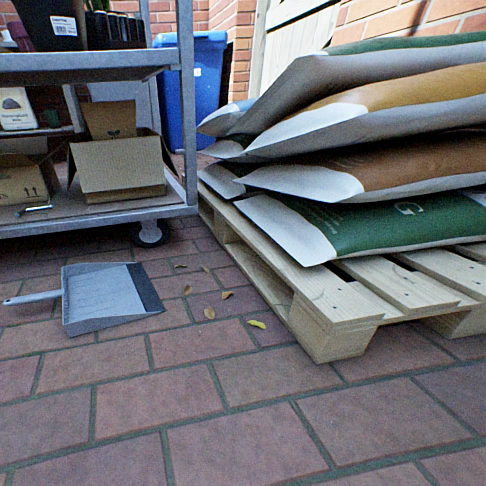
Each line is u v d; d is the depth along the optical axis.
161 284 0.732
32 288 0.752
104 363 0.523
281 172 0.620
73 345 0.570
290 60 1.675
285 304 0.610
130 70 0.795
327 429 0.403
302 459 0.374
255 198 0.774
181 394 0.460
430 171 0.472
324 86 0.548
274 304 0.613
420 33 0.825
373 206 0.565
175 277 0.756
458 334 0.521
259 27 1.837
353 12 1.009
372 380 0.467
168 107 2.060
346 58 0.505
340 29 1.070
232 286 0.705
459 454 0.376
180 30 0.548
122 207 0.789
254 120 0.737
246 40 1.874
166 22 2.161
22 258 0.903
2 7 1.960
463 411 0.420
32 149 0.986
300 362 0.500
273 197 0.718
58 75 0.812
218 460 0.378
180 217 1.121
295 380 0.470
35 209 0.804
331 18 1.357
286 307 0.602
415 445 0.385
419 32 0.827
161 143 0.813
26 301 0.629
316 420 0.414
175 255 0.860
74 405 0.456
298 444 0.389
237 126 0.792
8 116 2.037
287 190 0.556
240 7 1.772
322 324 0.450
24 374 0.514
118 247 0.929
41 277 0.802
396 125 0.430
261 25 1.833
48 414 0.447
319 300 0.467
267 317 0.602
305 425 0.412
